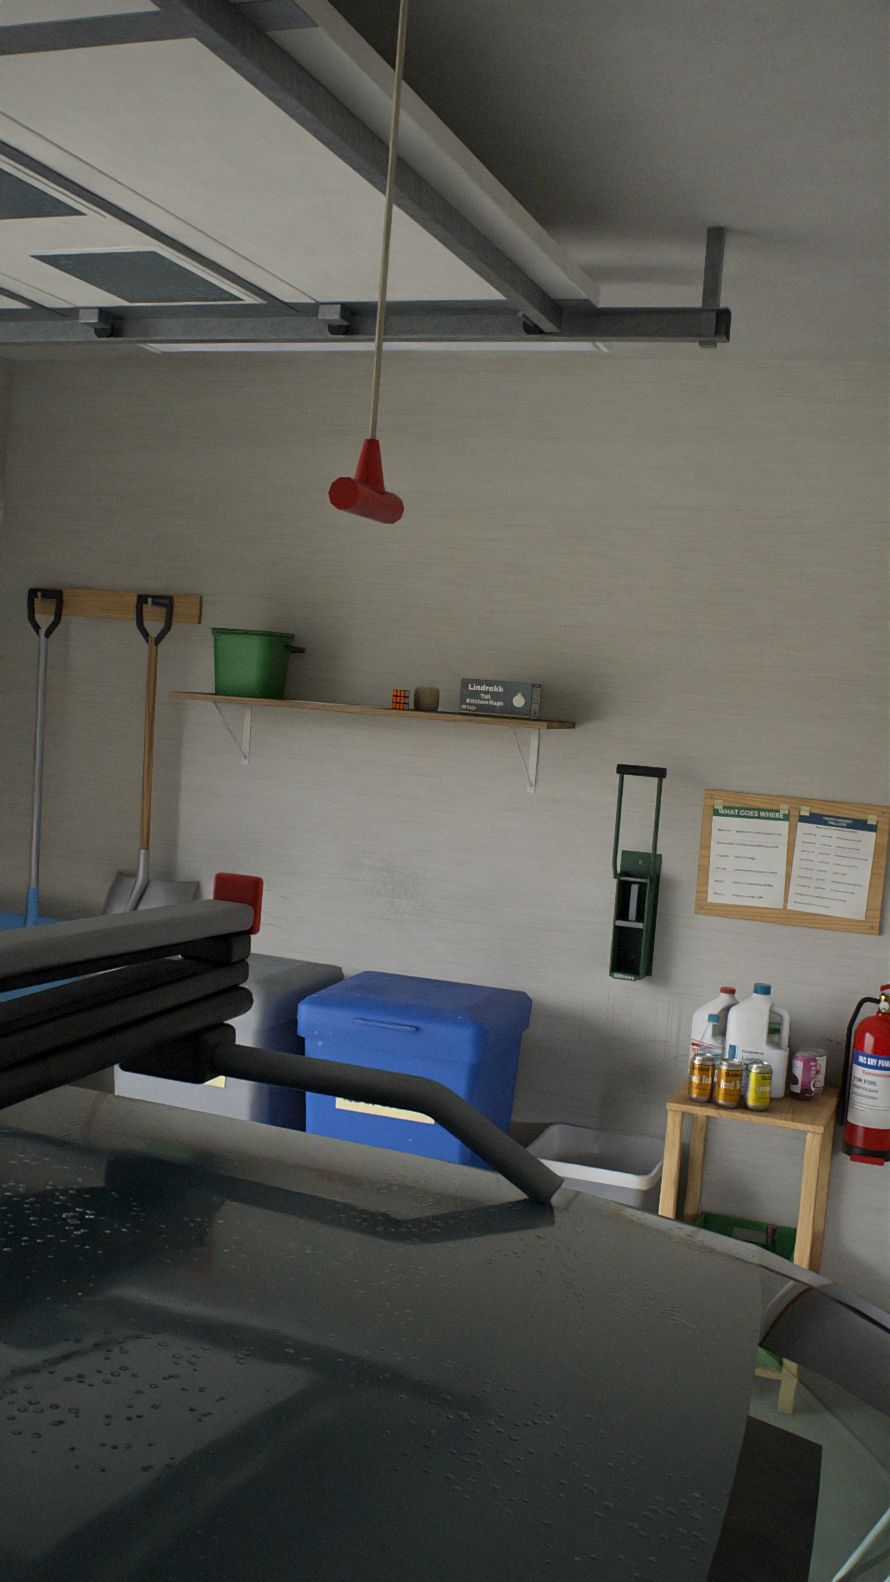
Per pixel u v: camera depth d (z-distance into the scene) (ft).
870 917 14.005
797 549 14.099
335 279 10.049
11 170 8.122
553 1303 2.902
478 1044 13.110
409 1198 3.493
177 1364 2.348
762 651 14.253
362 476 3.342
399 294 10.333
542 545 14.905
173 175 8.066
